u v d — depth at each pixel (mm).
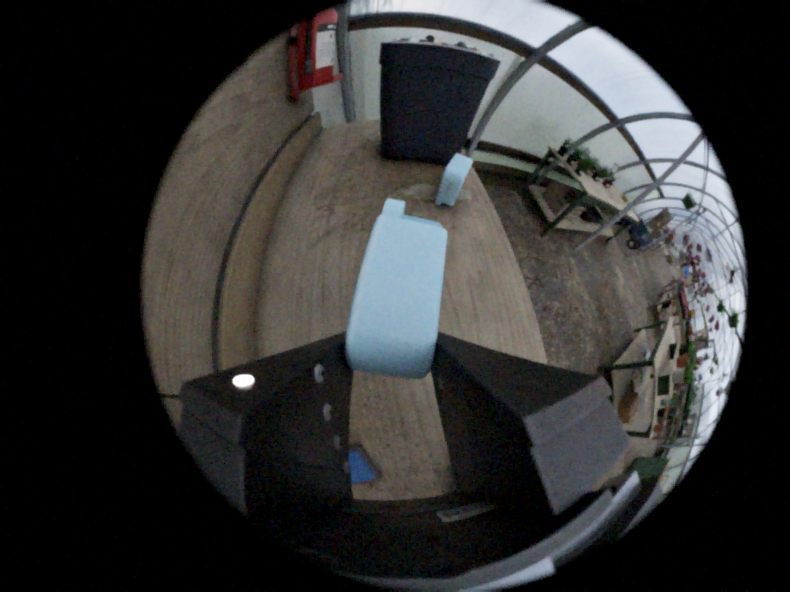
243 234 182
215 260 125
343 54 278
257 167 191
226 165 96
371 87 672
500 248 378
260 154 184
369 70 507
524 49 323
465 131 338
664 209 1895
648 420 1243
